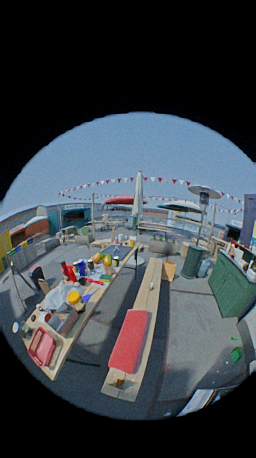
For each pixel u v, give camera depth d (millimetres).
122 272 2266
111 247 1506
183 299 1627
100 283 739
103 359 680
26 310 703
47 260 2489
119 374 346
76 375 342
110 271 869
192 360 653
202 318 1227
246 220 956
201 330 1037
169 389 334
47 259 2555
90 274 861
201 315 1282
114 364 401
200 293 1751
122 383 281
